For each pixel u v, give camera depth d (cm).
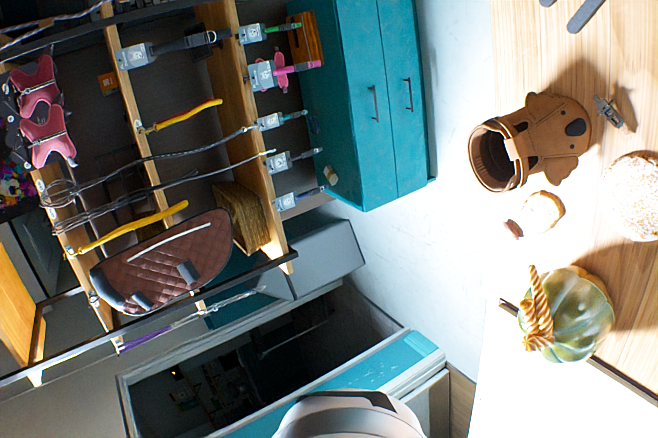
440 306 235.7
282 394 577.4
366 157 168.7
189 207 184.7
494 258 54.9
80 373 274.6
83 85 141.2
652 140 29.6
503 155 44.8
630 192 32.1
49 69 89.5
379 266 284.7
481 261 190.5
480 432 70.9
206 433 588.9
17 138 95.1
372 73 156.0
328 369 504.8
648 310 34.9
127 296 125.0
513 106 42.8
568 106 34.8
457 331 228.8
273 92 187.3
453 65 159.5
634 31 27.0
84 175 153.6
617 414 40.3
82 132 147.4
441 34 157.5
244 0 167.6
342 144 173.4
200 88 168.4
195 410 589.5
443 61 163.3
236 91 137.5
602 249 38.6
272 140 195.8
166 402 555.5
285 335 556.5
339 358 446.2
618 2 27.0
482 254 188.2
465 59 152.5
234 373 605.2
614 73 30.5
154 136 164.9
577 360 36.9
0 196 300.7
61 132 92.8
